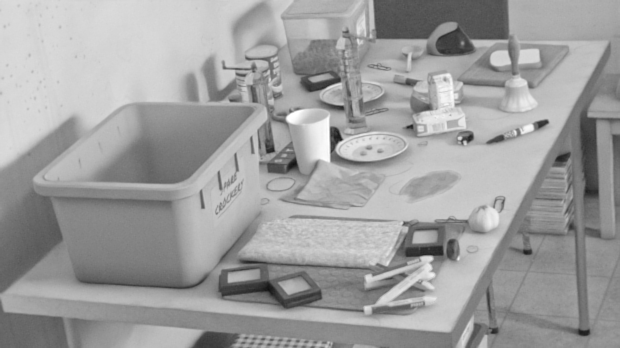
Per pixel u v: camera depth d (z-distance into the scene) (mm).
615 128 3803
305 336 2187
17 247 2512
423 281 2207
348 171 2673
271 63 3084
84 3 2689
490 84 3034
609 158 3836
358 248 2342
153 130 2602
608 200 3889
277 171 2739
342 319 2164
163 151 2611
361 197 2569
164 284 2326
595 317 3552
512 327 3554
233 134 2395
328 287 2258
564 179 3936
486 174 2608
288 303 2201
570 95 2933
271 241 2406
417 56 3247
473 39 3664
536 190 2577
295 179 2692
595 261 3829
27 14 2511
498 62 3089
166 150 2608
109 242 2320
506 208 2462
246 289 2267
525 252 3909
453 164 2669
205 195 2305
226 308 2241
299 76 3248
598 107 3794
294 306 2207
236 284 2264
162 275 2318
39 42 2550
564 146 3969
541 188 3974
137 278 2339
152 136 2607
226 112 2538
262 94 2734
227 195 2396
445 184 2587
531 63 3060
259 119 2465
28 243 2544
